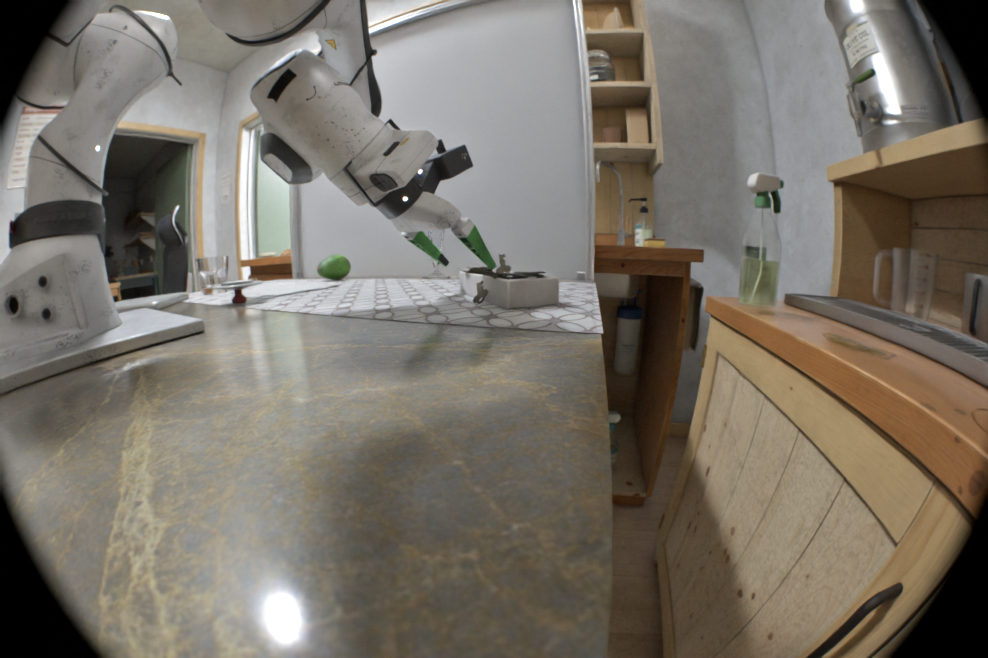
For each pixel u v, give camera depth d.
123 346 0.163
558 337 0.241
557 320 0.295
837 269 0.447
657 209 1.217
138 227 3.116
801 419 0.246
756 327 0.367
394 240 0.852
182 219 1.989
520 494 0.080
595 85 1.008
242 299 0.427
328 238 0.925
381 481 0.084
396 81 0.762
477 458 0.098
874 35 0.166
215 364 0.167
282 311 0.357
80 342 0.137
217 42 1.438
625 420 1.364
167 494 0.057
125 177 2.825
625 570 0.695
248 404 0.122
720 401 0.497
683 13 0.961
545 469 0.091
